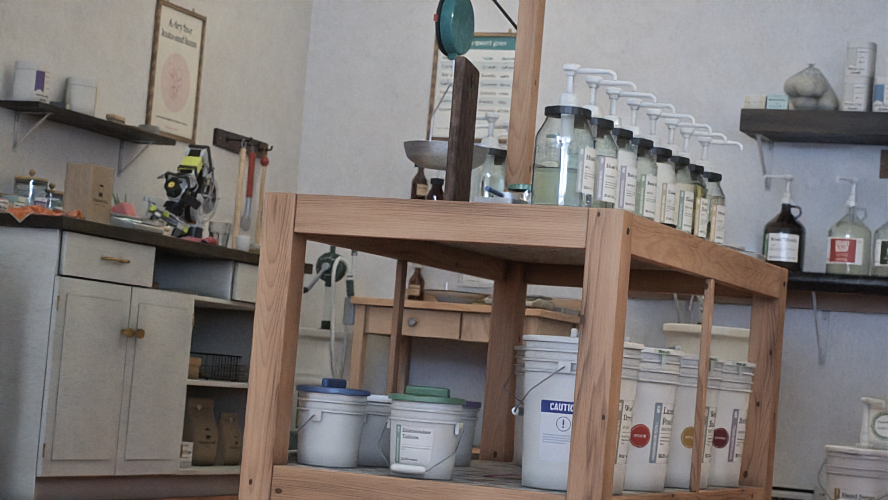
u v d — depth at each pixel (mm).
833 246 8007
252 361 5313
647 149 5649
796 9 8448
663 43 8646
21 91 7064
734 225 8465
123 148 7853
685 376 5903
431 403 5181
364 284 9057
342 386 5522
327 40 9229
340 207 5263
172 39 8129
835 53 8372
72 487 6755
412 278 8856
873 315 8223
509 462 6855
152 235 7001
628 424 5222
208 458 7794
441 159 5886
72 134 7523
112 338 6814
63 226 6497
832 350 8271
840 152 8329
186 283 7662
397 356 6132
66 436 6589
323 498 5210
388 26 9123
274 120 8990
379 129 9096
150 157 8040
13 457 6512
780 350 6580
